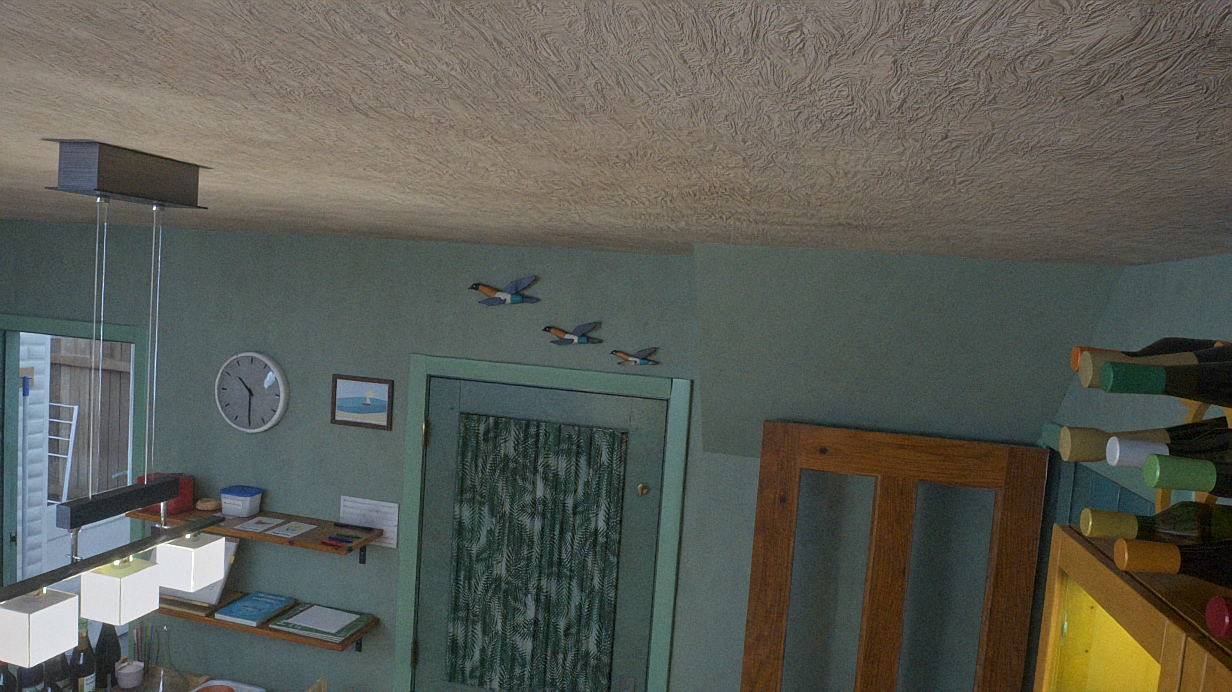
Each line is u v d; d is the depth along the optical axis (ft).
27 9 1.458
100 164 3.090
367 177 3.634
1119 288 5.546
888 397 6.981
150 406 9.807
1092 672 3.531
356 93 1.993
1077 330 5.976
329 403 9.196
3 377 11.218
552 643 8.607
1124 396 5.310
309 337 9.223
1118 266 5.471
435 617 8.993
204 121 2.499
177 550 3.786
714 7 1.245
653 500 8.334
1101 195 2.675
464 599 8.843
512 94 1.900
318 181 3.912
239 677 9.666
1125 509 8.378
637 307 8.287
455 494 8.850
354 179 3.739
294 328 9.266
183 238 9.586
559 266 8.468
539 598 8.666
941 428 7.123
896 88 1.612
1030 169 2.332
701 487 8.207
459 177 3.428
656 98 1.842
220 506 9.333
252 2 1.359
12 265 10.254
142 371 9.745
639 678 8.452
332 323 9.143
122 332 9.796
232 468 9.554
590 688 8.528
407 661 9.061
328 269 9.127
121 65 1.845
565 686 8.637
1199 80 1.394
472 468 8.752
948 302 6.061
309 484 9.306
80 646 8.491
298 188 4.290
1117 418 5.395
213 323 9.532
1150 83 1.437
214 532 8.705
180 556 3.783
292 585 9.423
